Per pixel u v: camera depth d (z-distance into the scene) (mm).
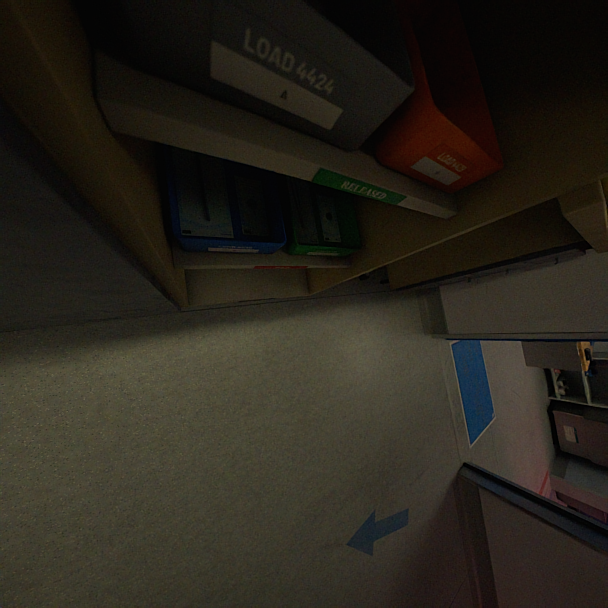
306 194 455
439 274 834
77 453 464
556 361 2070
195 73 102
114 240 145
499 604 1131
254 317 728
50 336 467
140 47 88
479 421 1503
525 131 218
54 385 460
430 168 208
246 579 605
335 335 907
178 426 572
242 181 377
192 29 85
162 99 103
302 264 430
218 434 621
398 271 1006
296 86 115
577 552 839
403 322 1179
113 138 110
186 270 533
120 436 507
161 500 531
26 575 400
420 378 1193
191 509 561
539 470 2094
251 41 92
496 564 1127
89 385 490
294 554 688
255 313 732
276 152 136
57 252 132
